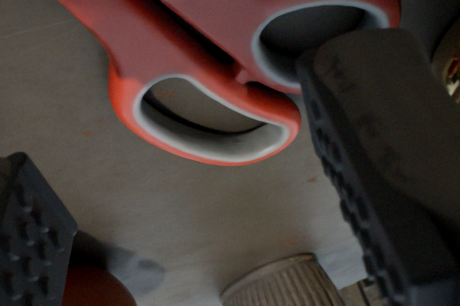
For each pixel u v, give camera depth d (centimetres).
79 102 14.6
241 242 28.0
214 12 11.4
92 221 21.3
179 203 21.9
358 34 5.8
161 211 22.1
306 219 27.4
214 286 34.1
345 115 5.1
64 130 15.5
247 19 11.9
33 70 13.0
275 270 32.2
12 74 13.0
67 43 12.5
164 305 35.1
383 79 5.1
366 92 5.0
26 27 11.8
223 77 13.8
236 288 34.0
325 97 5.4
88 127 15.7
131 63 12.2
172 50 12.2
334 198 25.8
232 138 17.6
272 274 32.2
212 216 23.9
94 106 14.9
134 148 17.3
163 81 14.7
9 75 13.0
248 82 14.9
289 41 14.5
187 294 34.2
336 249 33.7
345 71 5.3
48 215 7.0
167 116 15.9
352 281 43.1
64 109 14.7
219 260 29.7
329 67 5.5
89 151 16.8
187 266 29.2
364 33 5.8
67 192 18.7
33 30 11.9
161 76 12.8
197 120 16.8
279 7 11.8
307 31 14.4
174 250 26.5
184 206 22.2
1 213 6.1
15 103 13.9
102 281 23.7
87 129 15.7
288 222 27.1
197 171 19.8
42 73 13.2
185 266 29.1
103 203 20.2
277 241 29.3
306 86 6.1
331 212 27.4
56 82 13.6
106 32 11.2
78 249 23.4
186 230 24.6
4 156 15.9
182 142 15.9
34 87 13.6
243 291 33.3
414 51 5.3
